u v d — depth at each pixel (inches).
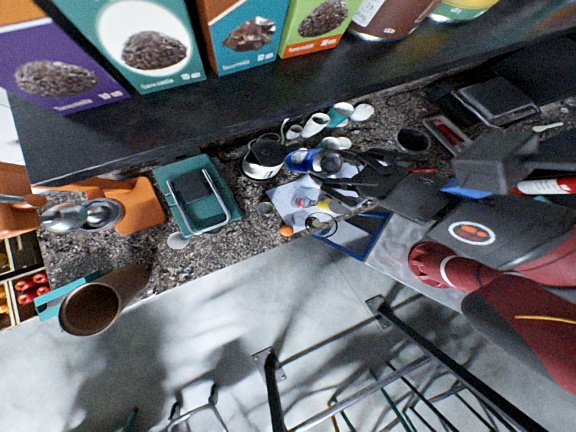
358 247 46.75
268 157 20.07
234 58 6.92
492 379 49.24
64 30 4.43
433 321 52.88
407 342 51.13
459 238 5.81
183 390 46.47
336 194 9.76
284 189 27.77
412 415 46.46
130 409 45.06
